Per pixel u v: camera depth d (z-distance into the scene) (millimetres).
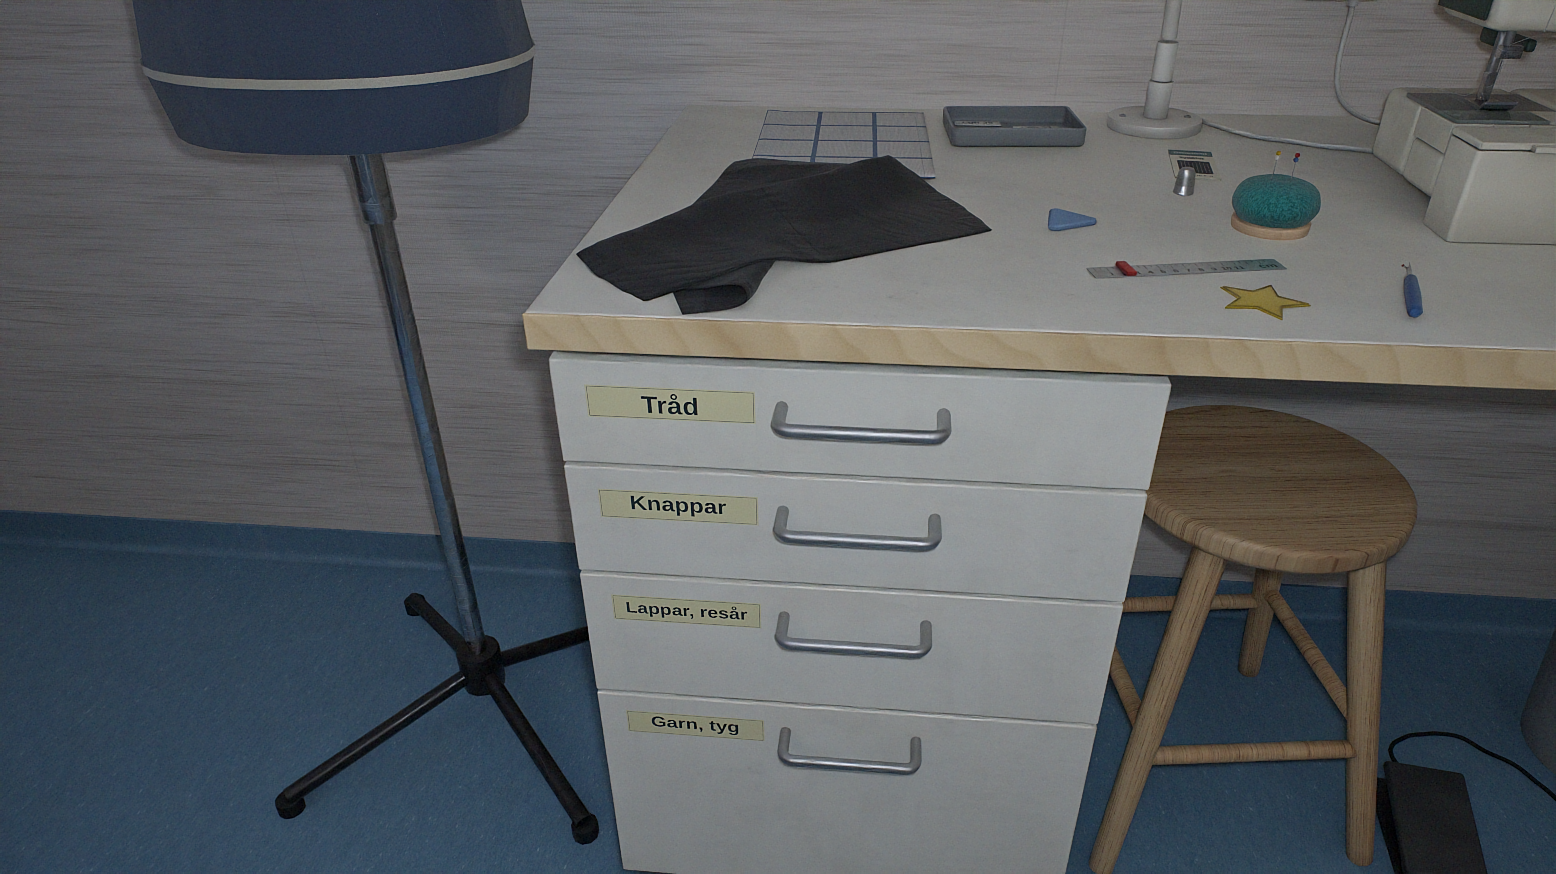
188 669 1466
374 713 1390
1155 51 1150
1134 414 727
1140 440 738
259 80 835
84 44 1273
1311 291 730
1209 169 981
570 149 1280
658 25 1191
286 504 1636
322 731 1363
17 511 1703
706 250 791
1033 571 810
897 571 824
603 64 1221
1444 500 1415
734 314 703
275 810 1254
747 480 792
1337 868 1174
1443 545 1453
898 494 785
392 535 1643
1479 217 798
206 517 1668
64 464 1639
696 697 928
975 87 1191
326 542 1666
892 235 829
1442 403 1339
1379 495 1036
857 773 955
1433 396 1335
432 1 838
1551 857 1185
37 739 1355
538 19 1201
